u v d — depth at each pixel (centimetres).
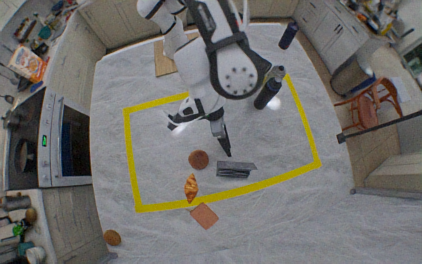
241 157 65.4
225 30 19.4
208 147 67.1
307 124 68.4
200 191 62.0
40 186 54.7
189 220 58.6
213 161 65.4
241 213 58.8
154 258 52.9
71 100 105.3
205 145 67.3
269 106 71.5
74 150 95.2
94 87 78.4
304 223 54.0
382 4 65.8
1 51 51.3
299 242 41.9
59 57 88.9
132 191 62.2
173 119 44.2
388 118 149.1
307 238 42.0
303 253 34.6
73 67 110.2
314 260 28.7
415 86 169.5
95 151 67.7
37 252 35.9
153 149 67.4
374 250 17.9
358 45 103.3
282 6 170.5
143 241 55.6
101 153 67.3
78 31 113.6
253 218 57.9
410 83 171.6
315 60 176.9
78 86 117.7
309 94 73.0
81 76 123.2
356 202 46.3
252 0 159.5
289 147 65.7
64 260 48.3
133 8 136.0
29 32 74.4
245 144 66.9
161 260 51.0
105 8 120.4
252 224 57.1
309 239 40.7
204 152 62.5
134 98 74.8
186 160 65.8
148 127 70.3
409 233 13.5
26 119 65.3
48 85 77.5
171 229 57.5
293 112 70.3
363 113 107.8
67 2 114.2
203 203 58.9
